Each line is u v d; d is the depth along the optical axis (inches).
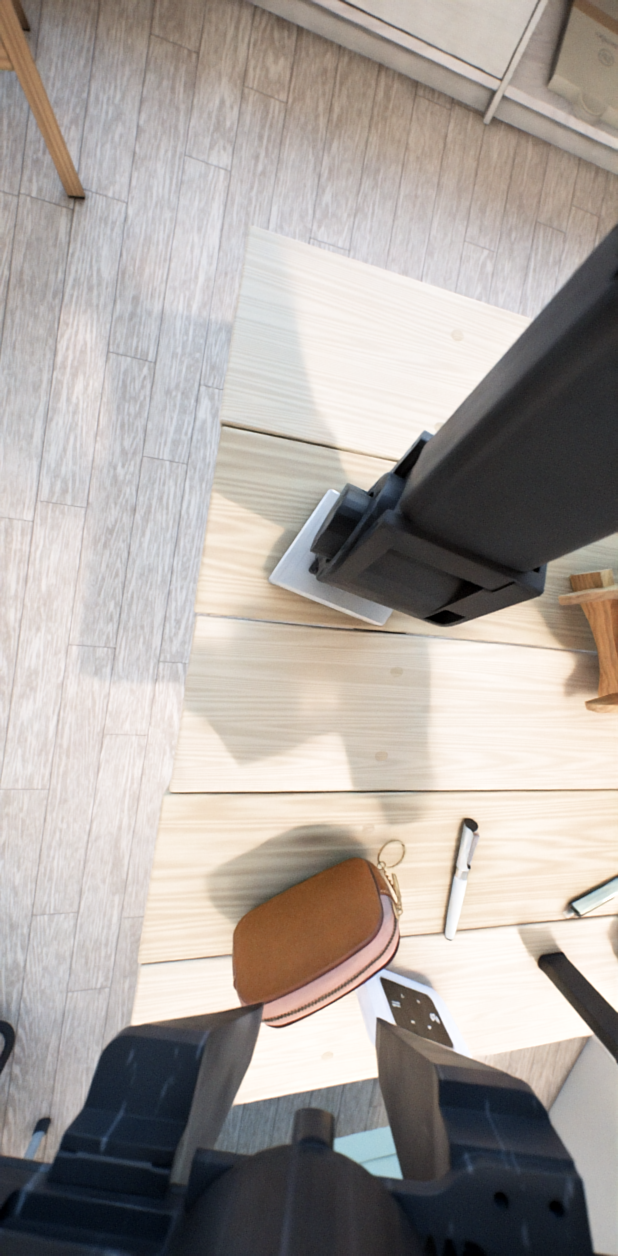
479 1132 3.55
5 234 31.35
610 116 38.75
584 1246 3.05
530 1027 13.78
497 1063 51.29
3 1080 37.24
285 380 9.88
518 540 3.92
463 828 12.21
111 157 32.51
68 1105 38.87
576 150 41.65
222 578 9.98
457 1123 3.62
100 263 33.01
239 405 9.68
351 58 36.06
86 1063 38.90
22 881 36.02
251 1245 2.50
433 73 36.97
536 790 13.01
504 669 12.17
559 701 12.77
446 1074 3.97
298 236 36.41
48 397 33.03
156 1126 3.70
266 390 9.80
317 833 11.24
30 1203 3.26
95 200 32.52
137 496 35.29
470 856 11.95
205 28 33.20
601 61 37.44
